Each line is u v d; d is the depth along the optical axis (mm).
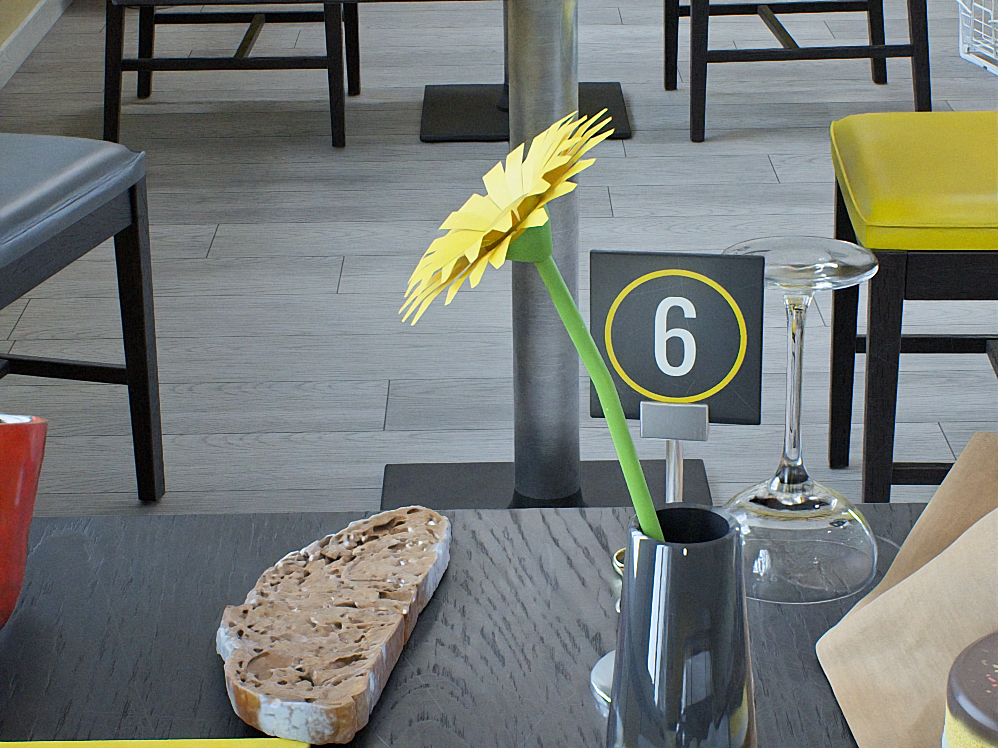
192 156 4408
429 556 940
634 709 698
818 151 4365
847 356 2911
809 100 4724
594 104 4652
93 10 5665
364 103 4765
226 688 868
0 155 2670
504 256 623
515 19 2539
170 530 1000
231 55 5190
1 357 2898
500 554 972
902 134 2681
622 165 4299
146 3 2152
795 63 5026
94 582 954
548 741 827
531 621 914
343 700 818
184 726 841
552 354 2658
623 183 4188
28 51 5213
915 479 2530
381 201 4109
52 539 994
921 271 2446
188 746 818
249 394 3243
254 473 2982
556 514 1009
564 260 2625
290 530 998
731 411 820
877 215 2449
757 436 3068
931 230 2433
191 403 3215
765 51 4387
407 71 5020
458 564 964
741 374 815
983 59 5028
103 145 2717
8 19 5084
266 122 4636
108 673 880
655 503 2828
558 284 665
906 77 4890
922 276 2448
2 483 860
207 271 3757
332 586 916
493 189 677
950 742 708
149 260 2809
